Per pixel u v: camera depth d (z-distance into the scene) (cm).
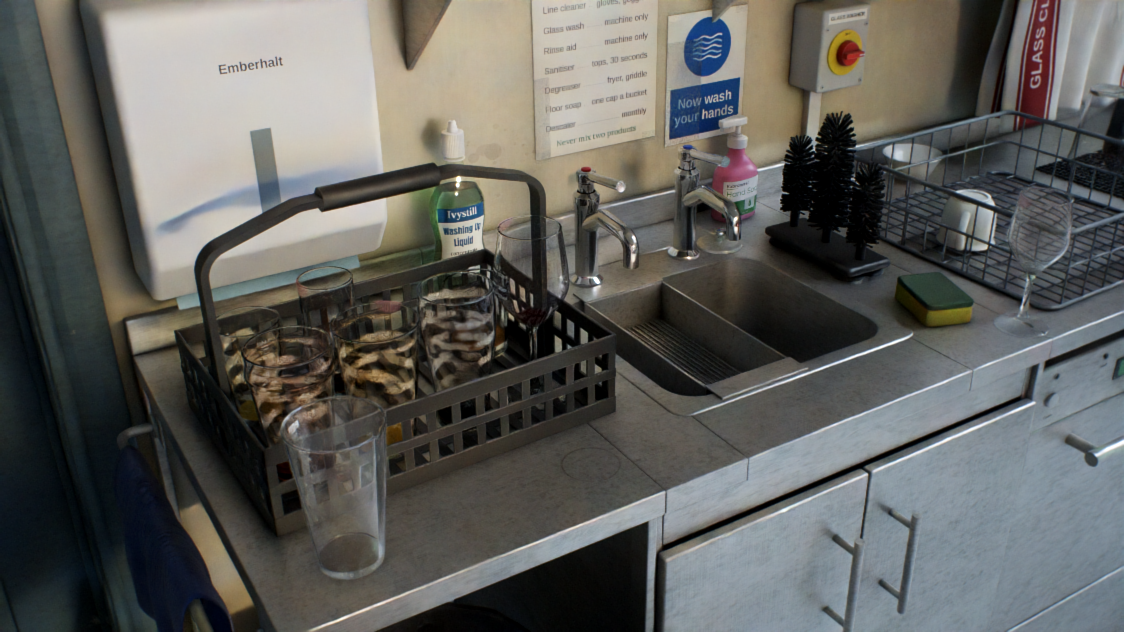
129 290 135.6
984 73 191.1
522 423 117.6
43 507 157.1
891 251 163.3
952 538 144.9
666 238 168.9
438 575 100.1
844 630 132.4
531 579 148.8
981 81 191.8
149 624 153.5
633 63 161.5
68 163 124.2
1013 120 190.4
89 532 145.4
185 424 123.5
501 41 149.0
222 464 116.4
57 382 134.1
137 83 114.3
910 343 137.9
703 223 174.1
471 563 101.5
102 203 129.9
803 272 157.2
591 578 132.0
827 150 153.4
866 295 150.3
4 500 153.8
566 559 137.0
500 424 115.7
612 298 150.9
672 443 118.7
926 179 182.7
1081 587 178.2
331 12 122.1
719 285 162.5
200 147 120.3
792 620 132.6
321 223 131.3
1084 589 179.2
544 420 119.1
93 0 116.5
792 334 157.7
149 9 113.1
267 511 105.6
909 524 132.0
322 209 110.2
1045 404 149.0
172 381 132.1
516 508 108.8
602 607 131.3
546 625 148.3
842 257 156.3
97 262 132.2
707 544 118.3
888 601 142.6
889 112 194.4
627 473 113.9
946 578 148.2
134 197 119.7
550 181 162.2
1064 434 155.7
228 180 123.4
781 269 157.7
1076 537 170.3
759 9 170.2
